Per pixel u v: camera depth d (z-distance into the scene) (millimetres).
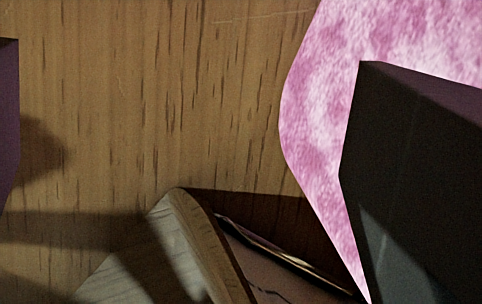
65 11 219
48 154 240
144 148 249
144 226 260
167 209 256
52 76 228
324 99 193
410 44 171
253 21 238
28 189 244
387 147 63
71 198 251
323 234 290
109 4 222
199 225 249
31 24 218
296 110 203
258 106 253
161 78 238
